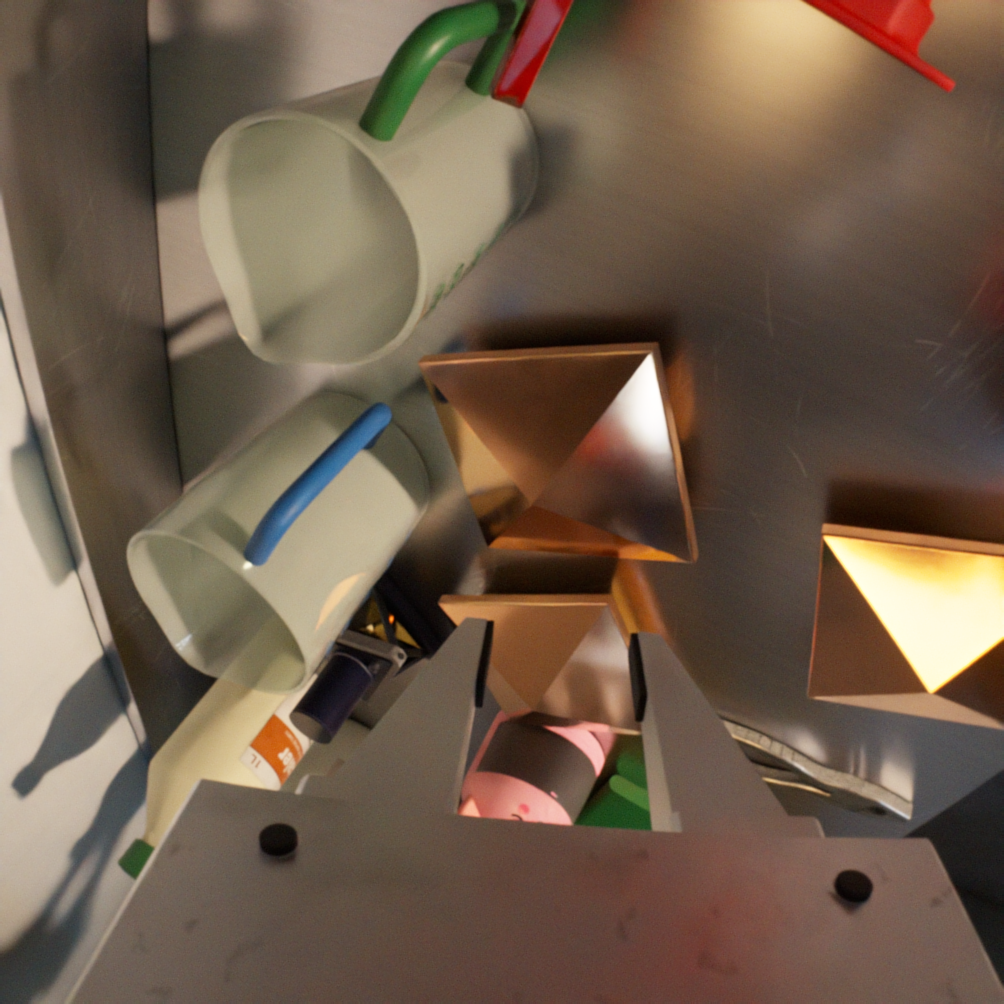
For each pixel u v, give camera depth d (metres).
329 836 0.120
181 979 0.092
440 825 0.125
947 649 0.326
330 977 0.095
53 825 0.648
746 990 0.096
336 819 0.124
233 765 0.523
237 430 0.520
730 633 0.443
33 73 0.304
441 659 0.202
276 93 0.348
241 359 0.474
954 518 0.337
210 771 0.513
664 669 0.204
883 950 0.102
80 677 0.604
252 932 0.101
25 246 0.350
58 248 0.372
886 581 0.335
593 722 0.480
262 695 0.559
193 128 0.379
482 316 0.381
